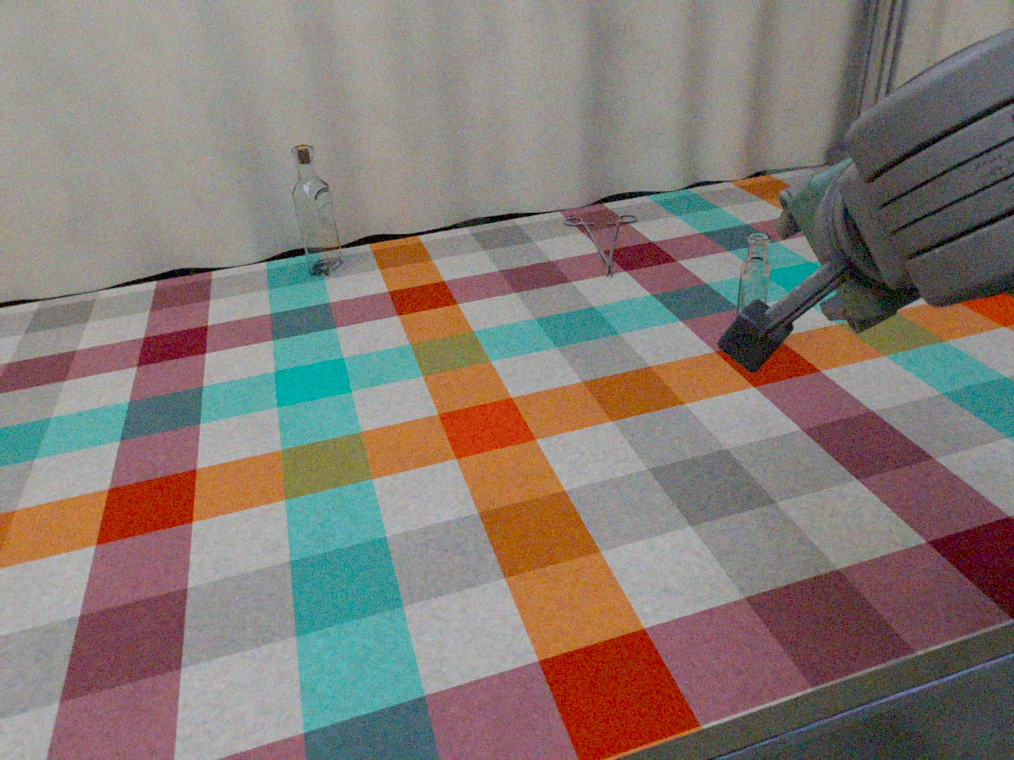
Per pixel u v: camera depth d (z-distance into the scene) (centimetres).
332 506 57.1
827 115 113.3
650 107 106.2
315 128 94.0
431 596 48.9
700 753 41.1
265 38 88.3
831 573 48.3
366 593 49.5
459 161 102.8
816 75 110.1
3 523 58.0
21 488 61.6
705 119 109.7
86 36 83.6
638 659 43.9
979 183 23.3
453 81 97.5
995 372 66.2
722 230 97.7
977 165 23.3
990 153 23.0
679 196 109.6
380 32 91.1
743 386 67.0
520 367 72.3
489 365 73.0
